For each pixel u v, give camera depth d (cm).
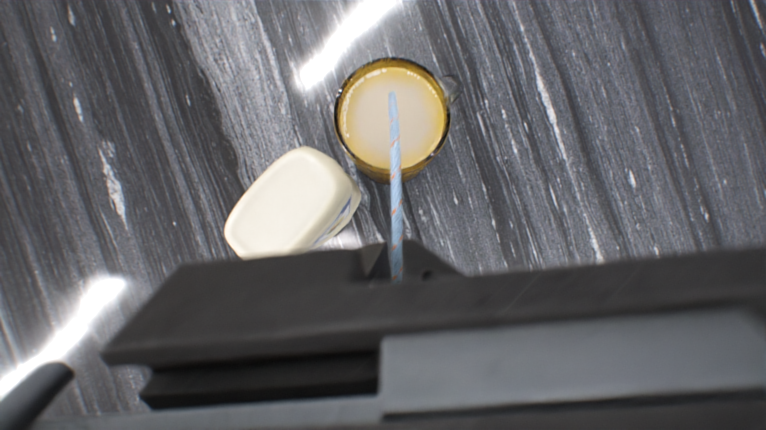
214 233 30.0
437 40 30.2
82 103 29.9
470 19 30.3
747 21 30.5
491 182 30.3
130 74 30.0
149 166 30.0
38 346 29.9
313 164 15.6
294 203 15.7
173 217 30.0
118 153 30.0
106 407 29.9
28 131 29.9
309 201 15.7
